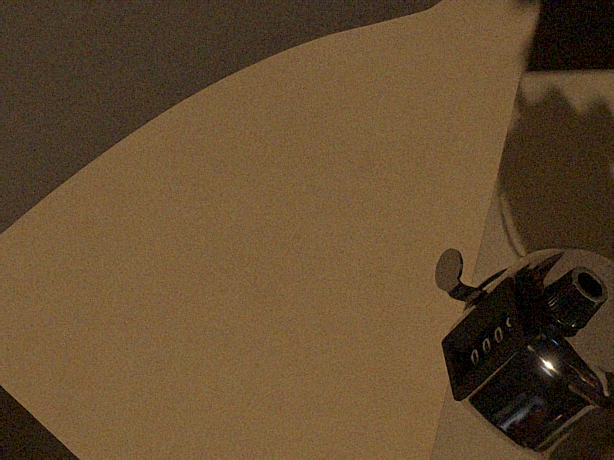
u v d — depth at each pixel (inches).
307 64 16.93
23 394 15.59
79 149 2.31
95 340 15.94
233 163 16.57
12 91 2.08
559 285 11.61
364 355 17.63
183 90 2.48
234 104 16.52
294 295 17.10
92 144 2.33
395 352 17.85
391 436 17.92
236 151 16.58
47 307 15.64
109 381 16.06
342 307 17.43
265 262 16.87
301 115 16.94
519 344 11.55
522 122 15.68
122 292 16.04
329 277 17.31
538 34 18.50
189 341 16.49
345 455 17.62
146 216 16.11
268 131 16.75
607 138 14.25
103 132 2.34
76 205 15.70
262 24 2.60
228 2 2.44
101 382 16.01
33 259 15.52
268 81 16.70
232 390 16.80
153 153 16.09
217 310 16.63
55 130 2.23
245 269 16.76
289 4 2.65
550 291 11.68
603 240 13.93
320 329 17.30
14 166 2.19
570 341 11.63
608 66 19.10
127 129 2.39
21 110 2.13
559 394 11.65
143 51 2.30
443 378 18.23
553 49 18.64
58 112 2.20
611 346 11.87
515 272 12.03
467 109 18.07
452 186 18.05
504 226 15.52
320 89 17.04
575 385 11.57
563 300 11.54
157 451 16.41
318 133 17.07
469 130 18.11
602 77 14.55
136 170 16.01
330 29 2.89
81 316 15.84
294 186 16.98
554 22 18.61
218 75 2.56
